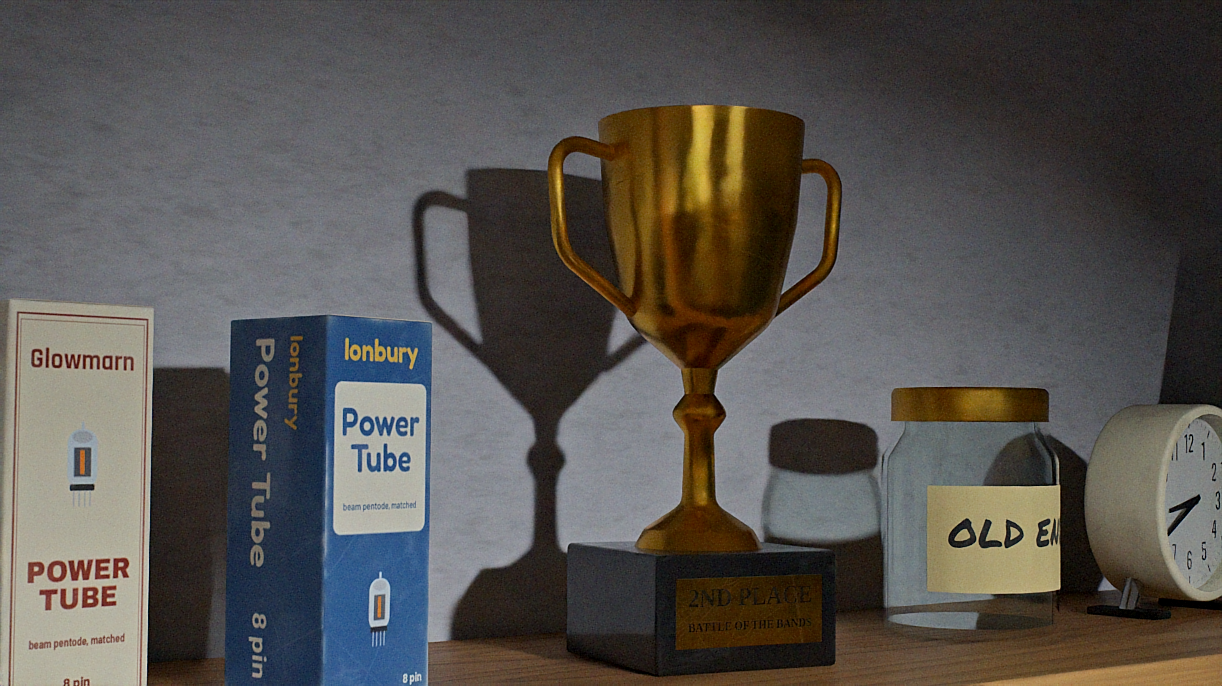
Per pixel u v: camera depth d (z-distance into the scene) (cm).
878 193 92.1
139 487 53.5
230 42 70.2
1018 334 98.4
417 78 75.4
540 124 79.2
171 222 68.4
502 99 78.0
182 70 68.9
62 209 65.8
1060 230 101.0
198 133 69.3
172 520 68.1
